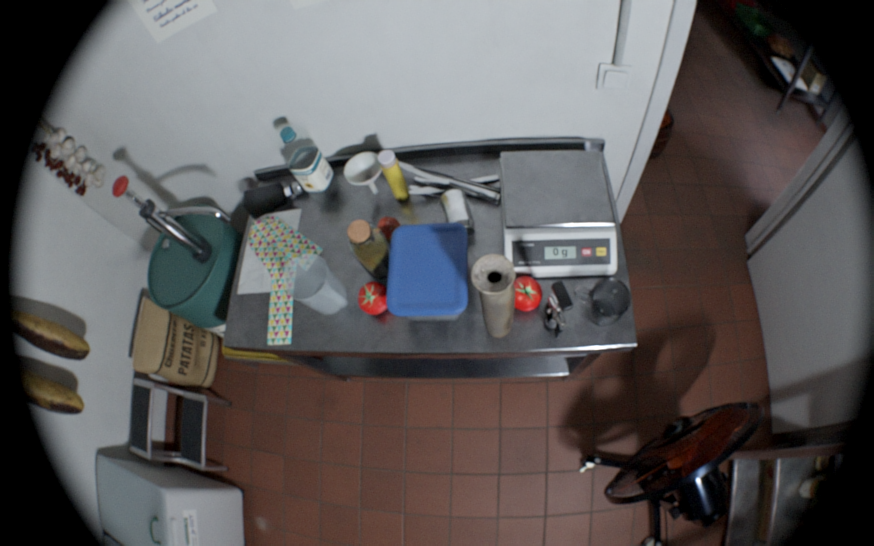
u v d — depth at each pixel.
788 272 1.264
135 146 0.953
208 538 1.176
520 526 1.403
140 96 0.763
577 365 1.229
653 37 0.654
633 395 1.540
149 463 1.483
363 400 1.713
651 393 1.527
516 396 1.626
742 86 2.120
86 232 1.233
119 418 1.348
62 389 0.843
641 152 1.010
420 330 0.910
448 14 0.672
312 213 1.084
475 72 0.823
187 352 1.635
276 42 0.708
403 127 1.006
